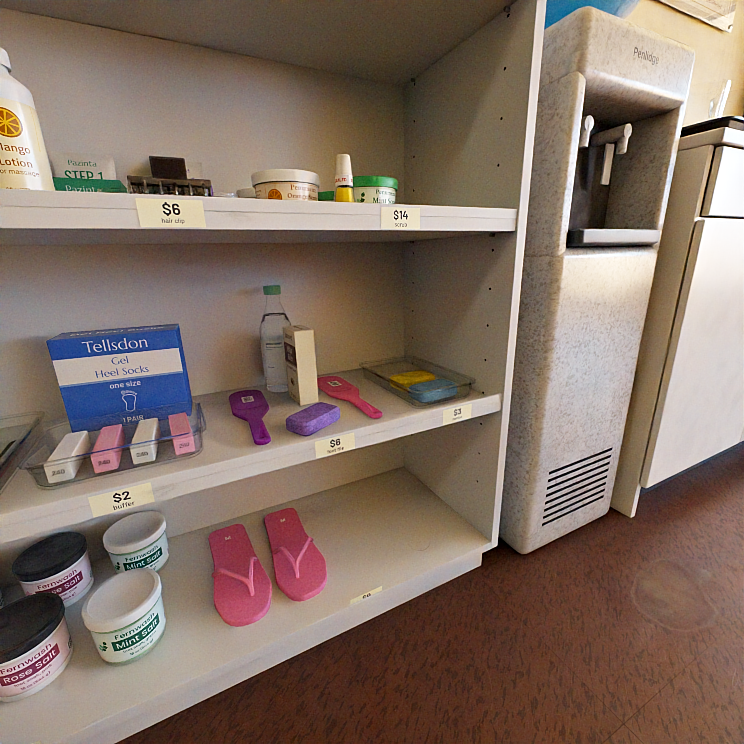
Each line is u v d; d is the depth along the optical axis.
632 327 0.775
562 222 0.616
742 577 0.765
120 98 0.586
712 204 0.729
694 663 0.609
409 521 0.824
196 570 0.710
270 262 0.748
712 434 0.998
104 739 0.520
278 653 0.621
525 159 0.557
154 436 0.518
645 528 0.907
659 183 0.717
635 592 0.739
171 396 0.627
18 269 0.583
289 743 0.523
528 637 0.658
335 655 0.637
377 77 0.736
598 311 0.711
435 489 0.916
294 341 0.640
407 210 0.496
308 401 0.680
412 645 0.650
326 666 0.621
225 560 0.714
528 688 0.581
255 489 0.858
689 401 0.888
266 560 0.728
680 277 0.773
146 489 0.436
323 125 0.728
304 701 0.572
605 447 0.846
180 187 0.424
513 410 0.764
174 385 0.625
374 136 0.778
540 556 0.833
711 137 0.696
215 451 0.523
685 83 0.659
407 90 0.771
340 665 0.622
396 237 0.674
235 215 0.407
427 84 0.715
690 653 0.624
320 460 0.917
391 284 0.883
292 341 0.649
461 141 0.661
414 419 0.592
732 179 0.738
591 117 0.640
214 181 0.670
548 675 0.598
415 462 0.982
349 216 0.463
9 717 0.486
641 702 0.559
